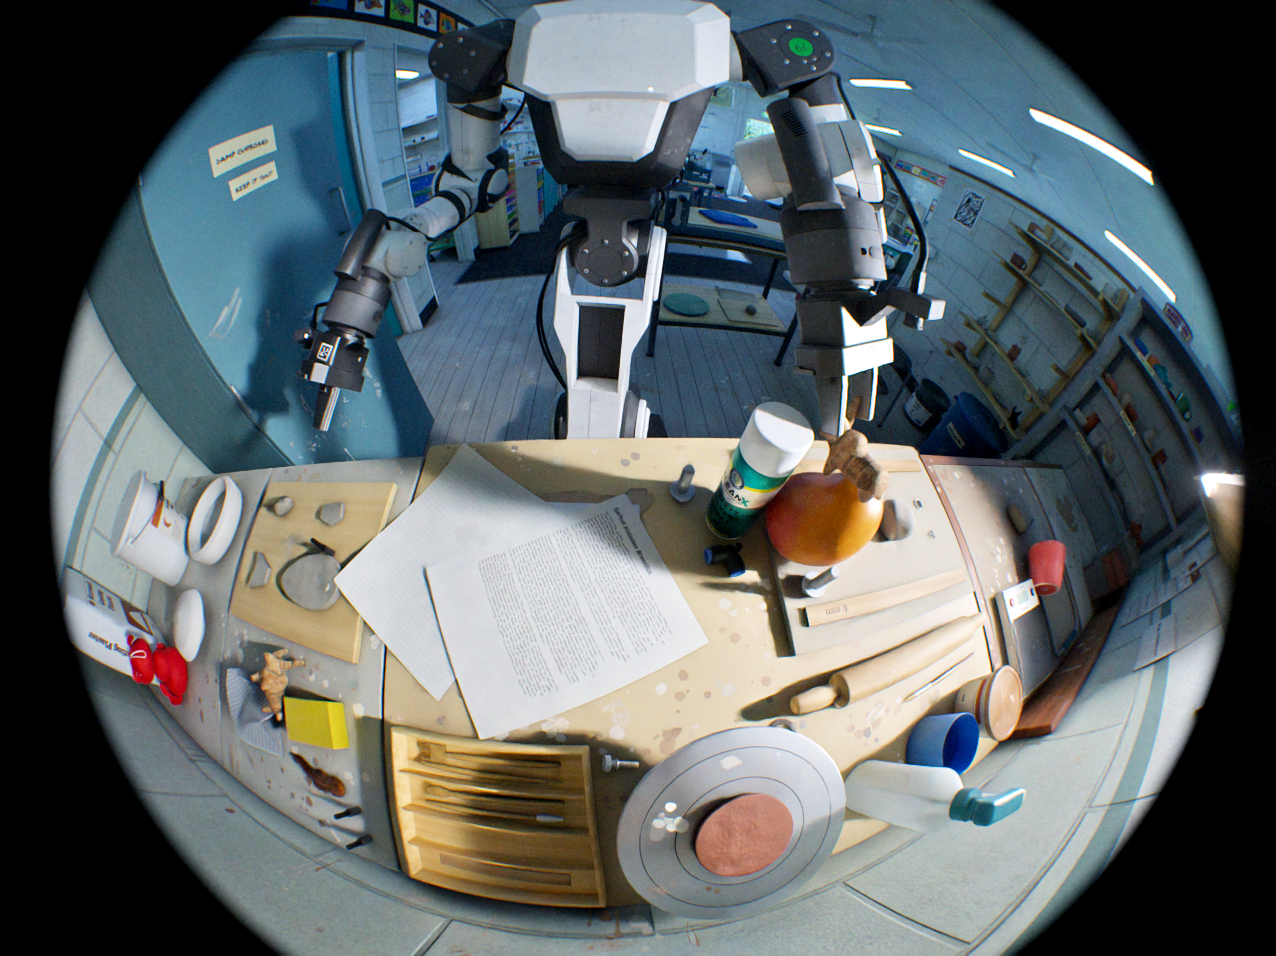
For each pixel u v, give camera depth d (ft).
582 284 7.309
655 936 0.391
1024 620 1.114
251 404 1.197
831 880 0.511
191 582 0.770
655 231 1.509
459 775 0.789
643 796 0.678
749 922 0.407
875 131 12.181
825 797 0.663
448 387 5.100
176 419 0.857
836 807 0.638
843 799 0.652
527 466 1.513
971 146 5.124
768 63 0.546
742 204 16.191
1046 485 1.976
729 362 5.994
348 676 0.896
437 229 1.206
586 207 1.253
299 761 0.582
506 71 0.635
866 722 0.995
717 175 17.911
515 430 4.698
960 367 4.893
